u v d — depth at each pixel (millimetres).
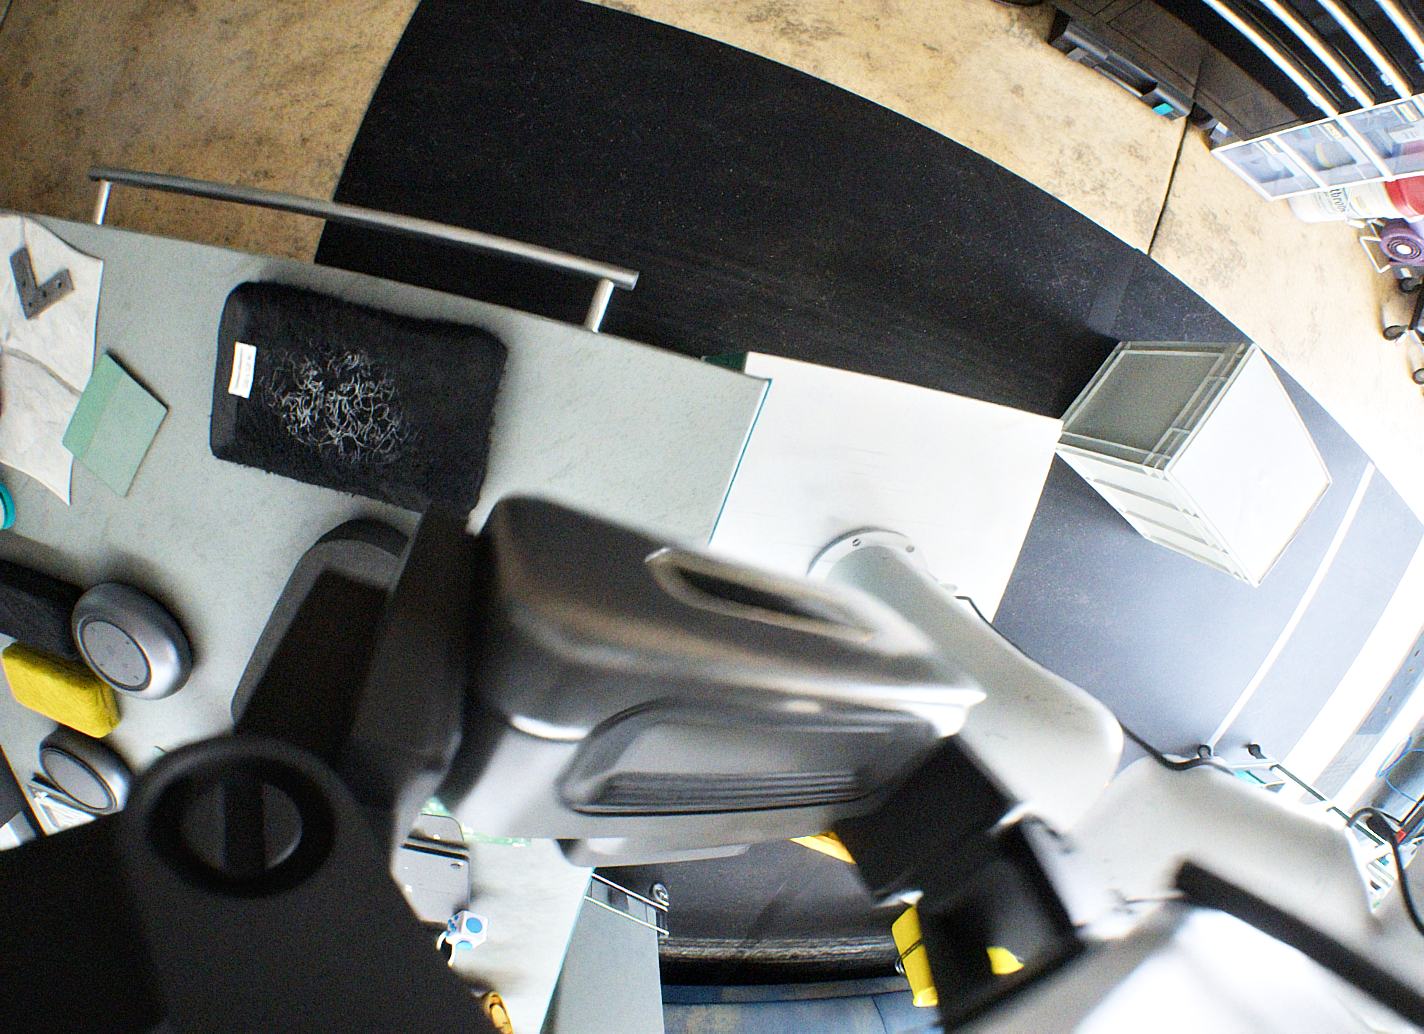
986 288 1207
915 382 1255
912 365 1240
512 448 326
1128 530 1511
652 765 51
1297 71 696
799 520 490
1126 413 1153
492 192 970
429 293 287
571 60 898
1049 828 74
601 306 380
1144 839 217
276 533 312
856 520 499
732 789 58
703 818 57
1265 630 1843
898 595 400
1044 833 72
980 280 1198
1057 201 1159
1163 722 1886
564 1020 954
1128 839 224
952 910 67
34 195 685
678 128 989
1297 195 1204
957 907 67
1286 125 881
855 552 493
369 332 261
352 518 320
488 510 335
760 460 467
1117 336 1301
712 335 1148
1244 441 979
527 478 333
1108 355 1314
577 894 471
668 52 924
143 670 285
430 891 420
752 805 60
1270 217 1262
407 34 805
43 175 676
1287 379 1455
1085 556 1510
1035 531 1447
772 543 493
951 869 70
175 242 238
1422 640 2372
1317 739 2380
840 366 1215
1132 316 1290
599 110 948
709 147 1013
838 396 460
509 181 968
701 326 1138
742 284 1123
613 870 1641
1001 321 1239
